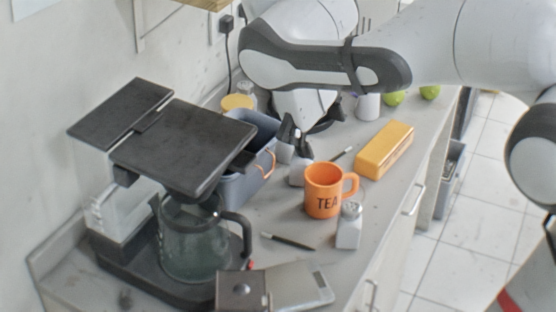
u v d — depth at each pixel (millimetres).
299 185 1361
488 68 626
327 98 1039
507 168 577
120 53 1214
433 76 685
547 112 551
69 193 1154
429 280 2188
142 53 1281
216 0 1028
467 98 2767
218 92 1579
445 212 2507
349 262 1171
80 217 1170
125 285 1099
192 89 1496
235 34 1632
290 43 776
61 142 1106
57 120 1085
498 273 2204
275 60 786
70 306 1054
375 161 1370
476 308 2062
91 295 1070
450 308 2068
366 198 1333
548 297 626
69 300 1055
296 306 1058
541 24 591
